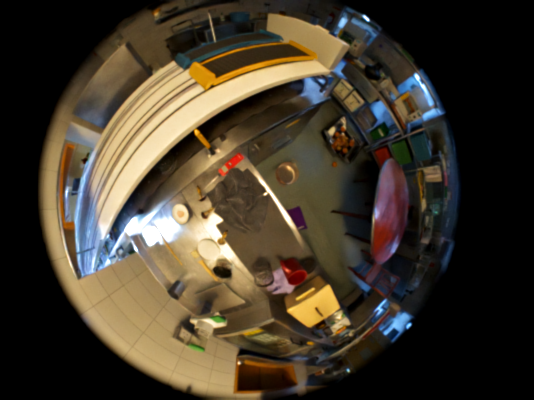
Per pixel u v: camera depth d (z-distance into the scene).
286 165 1.319
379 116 1.383
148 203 0.493
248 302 0.441
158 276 0.405
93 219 0.275
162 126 0.290
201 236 0.454
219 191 0.434
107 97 0.216
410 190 0.653
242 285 0.446
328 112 1.357
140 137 0.289
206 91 0.294
